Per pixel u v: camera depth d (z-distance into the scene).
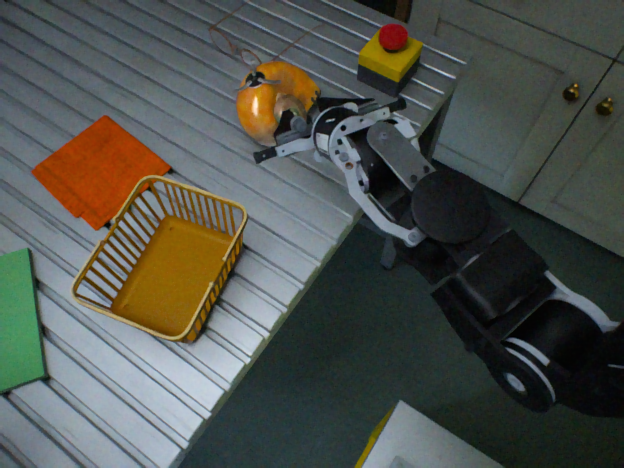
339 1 0.838
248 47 0.793
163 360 0.569
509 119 1.256
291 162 0.692
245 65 0.792
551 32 1.012
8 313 0.588
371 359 1.364
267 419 1.298
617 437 1.261
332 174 0.680
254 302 0.598
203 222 0.625
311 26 0.812
